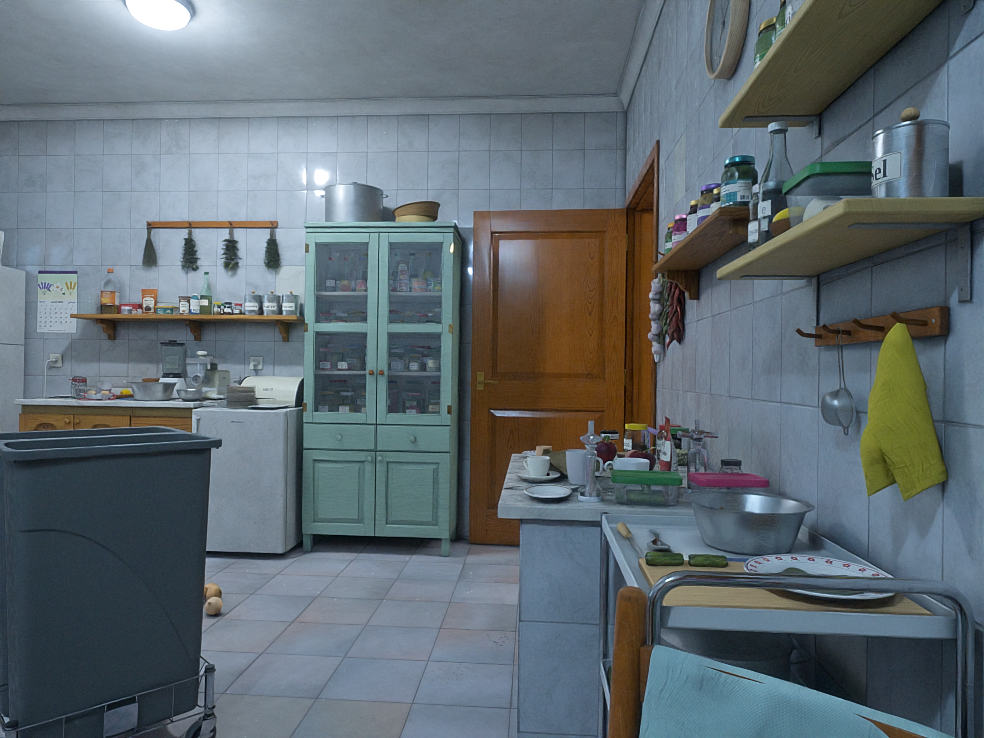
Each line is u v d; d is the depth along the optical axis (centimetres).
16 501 158.0
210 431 376.6
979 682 83.2
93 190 448.9
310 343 390.4
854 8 93.8
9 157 453.5
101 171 448.6
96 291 448.4
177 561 180.8
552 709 149.1
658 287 284.4
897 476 91.1
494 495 413.6
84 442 186.4
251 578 341.4
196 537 184.4
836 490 123.0
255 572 351.7
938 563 91.9
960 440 87.5
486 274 414.7
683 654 71.8
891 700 103.3
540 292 410.7
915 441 90.4
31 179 452.3
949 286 90.3
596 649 148.4
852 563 101.1
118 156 447.7
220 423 376.2
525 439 411.3
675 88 272.3
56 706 162.8
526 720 149.5
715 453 205.1
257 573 350.1
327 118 437.1
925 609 87.2
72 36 353.7
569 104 422.5
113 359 447.2
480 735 196.6
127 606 172.8
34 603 159.5
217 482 376.2
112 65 386.9
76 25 342.2
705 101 223.3
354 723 202.3
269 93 423.0
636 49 353.5
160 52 370.2
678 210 263.4
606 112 423.6
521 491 165.7
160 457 177.0
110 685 170.5
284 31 345.3
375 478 388.1
